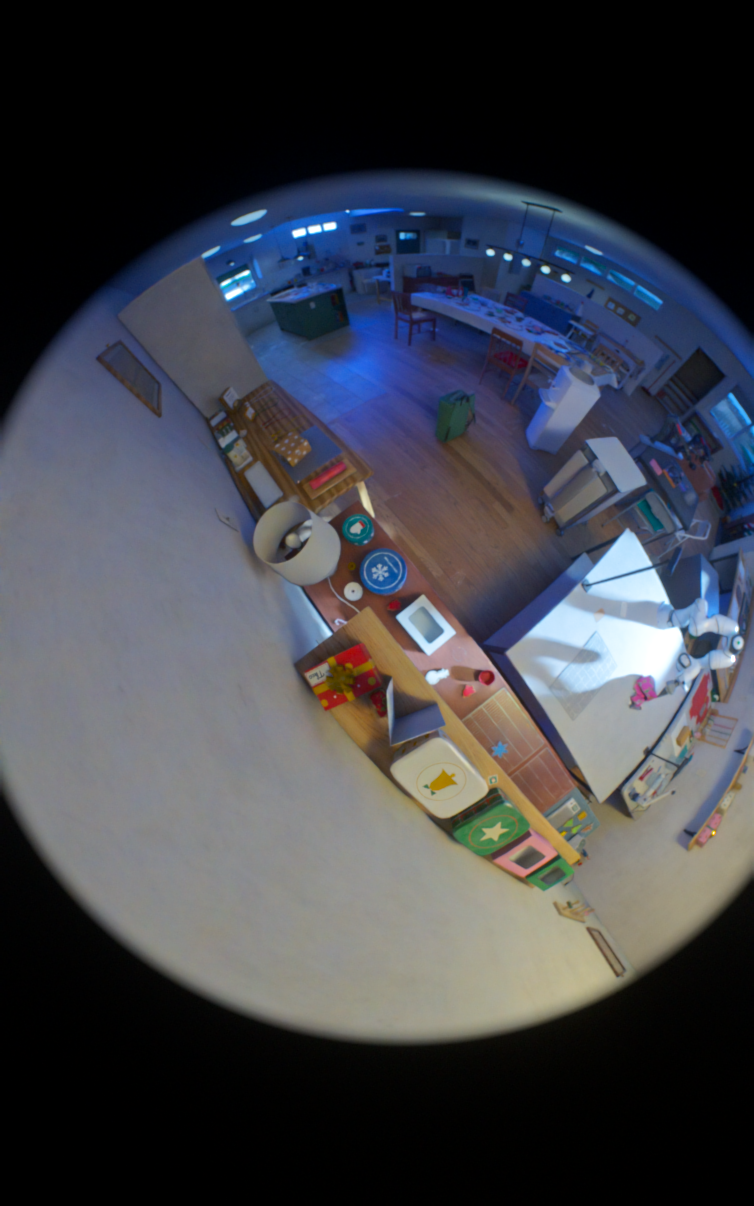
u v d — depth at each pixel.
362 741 0.540
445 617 1.034
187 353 0.594
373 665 0.526
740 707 0.687
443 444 2.047
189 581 0.358
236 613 0.464
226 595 0.465
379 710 0.537
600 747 1.058
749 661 0.795
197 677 0.260
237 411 1.208
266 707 0.363
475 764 0.528
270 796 0.228
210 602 0.393
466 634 1.025
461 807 0.451
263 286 1.601
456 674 1.010
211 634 0.346
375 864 0.247
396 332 2.169
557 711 1.095
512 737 0.974
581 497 1.352
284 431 1.159
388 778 0.532
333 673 0.482
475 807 0.481
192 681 0.247
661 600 1.133
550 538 1.938
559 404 1.366
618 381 2.037
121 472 0.229
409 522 1.970
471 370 2.183
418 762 0.467
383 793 0.456
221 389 1.062
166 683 0.202
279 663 0.505
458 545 1.944
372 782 0.461
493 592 1.902
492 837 0.428
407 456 2.038
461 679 1.007
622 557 1.168
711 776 0.599
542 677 1.117
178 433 0.584
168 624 0.257
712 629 0.676
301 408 1.177
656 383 1.903
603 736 1.065
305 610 0.937
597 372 1.331
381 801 0.423
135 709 0.139
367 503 1.417
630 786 0.999
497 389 2.138
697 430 1.686
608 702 1.086
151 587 0.251
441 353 2.235
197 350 0.630
